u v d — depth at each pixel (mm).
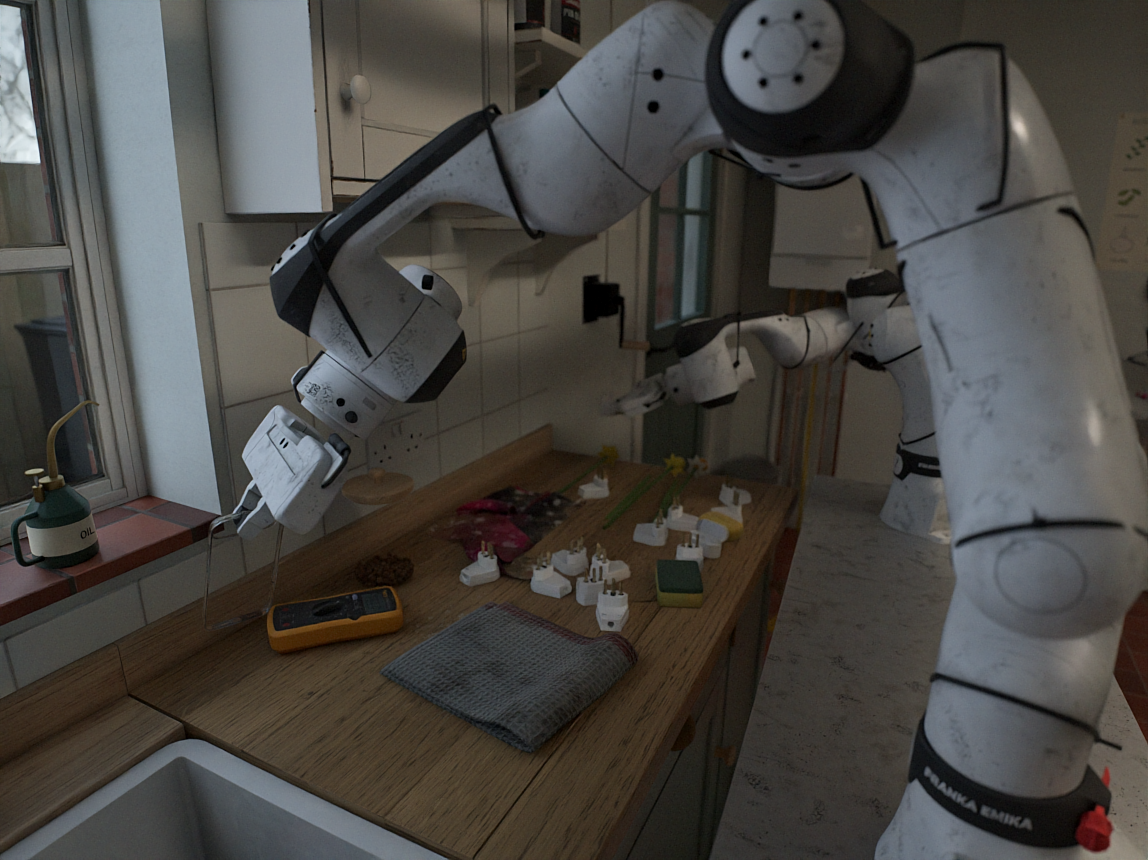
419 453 1291
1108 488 364
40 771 697
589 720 798
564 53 1219
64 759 715
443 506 1377
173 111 804
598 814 666
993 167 403
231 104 835
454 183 541
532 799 684
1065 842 461
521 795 692
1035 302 403
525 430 1656
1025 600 373
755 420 3523
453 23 987
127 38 805
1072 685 448
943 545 1180
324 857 667
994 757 469
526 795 689
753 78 400
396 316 612
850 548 1169
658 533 1226
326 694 835
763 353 3423
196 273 862
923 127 418
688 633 972
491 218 1258
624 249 2061
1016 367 407
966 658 485
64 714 759
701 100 492
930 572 1086
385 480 1081
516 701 790
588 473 1559
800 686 814
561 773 718
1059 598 362
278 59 787
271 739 758
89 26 830
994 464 399
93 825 661
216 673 869
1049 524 360
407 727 782
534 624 964
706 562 1180
